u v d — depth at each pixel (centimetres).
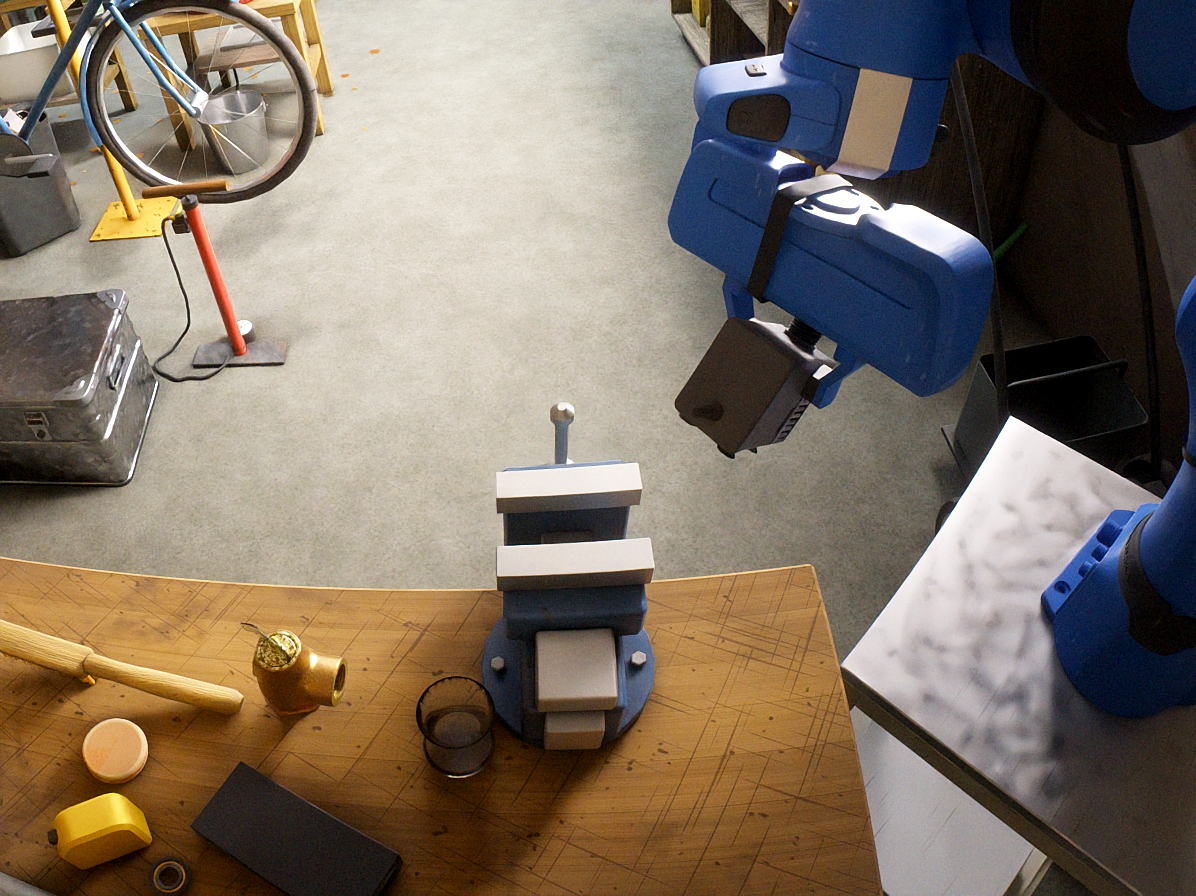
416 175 286.6
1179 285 91.1
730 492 144.0
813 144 32.6
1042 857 51.0
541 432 176.3
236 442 203.1
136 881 50.7
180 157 350.0
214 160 339.1
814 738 43.5
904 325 30.3
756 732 46.0
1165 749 28.0
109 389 199.0
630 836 43.3
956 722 40.8
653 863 40.9
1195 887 18.7
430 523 165.0
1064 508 49.5
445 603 66.7
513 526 62.4
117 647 71.8
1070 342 106.9
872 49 29.7
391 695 60.4
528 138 285.5
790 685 47.9
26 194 305.0
